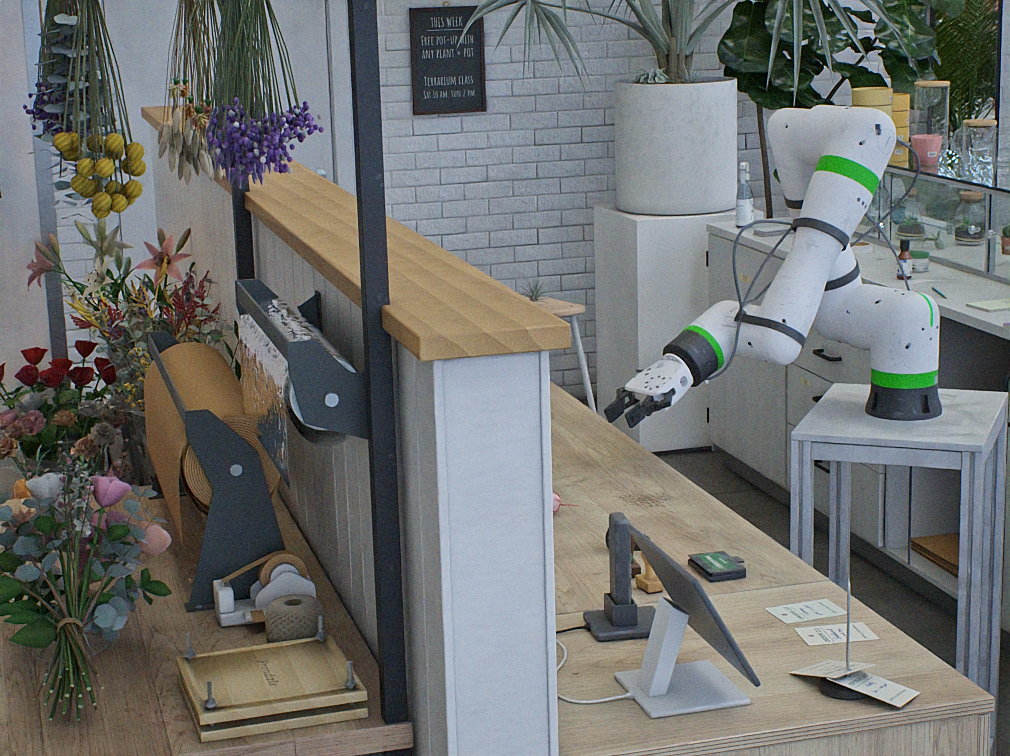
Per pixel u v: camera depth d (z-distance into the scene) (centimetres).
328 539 296.7
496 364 215.2
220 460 281.9
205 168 311.0
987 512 401.4
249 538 285.7
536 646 224.2
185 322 434.6
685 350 356.8
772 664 256.7
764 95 710.9
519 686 224.7
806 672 250.8
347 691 241.8
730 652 238.5
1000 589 405.3
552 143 763.2
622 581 267.9
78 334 726.9
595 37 758.8
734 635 267.9
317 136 736.3
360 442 261.6
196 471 283.5
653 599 283.6
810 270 354.6
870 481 554.3
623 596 268.5
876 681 246.5
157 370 330.0
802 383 595.5
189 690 243.8
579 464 359.0
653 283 684.0
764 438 629.6
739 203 648.2
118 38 707.6
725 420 662.5
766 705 242.9
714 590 286.8
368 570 264.5
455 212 758.1
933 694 244.9
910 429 370.2
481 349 211.6
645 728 236.9
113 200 229.5
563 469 355.9
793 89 705.3
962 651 368.1
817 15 667.1
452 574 219.3
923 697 244.0
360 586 272.0
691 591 236.3
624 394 356.7
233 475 282.9
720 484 661.2
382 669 239.2
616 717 240.6
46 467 447.2
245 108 236.7
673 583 246.8
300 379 235.7
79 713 242.9
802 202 378.7
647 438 696.5
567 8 687.2
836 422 377.2
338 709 242.2
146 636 274.4
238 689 243.6
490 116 753.8
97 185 232.9
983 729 244.8
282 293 321.2
